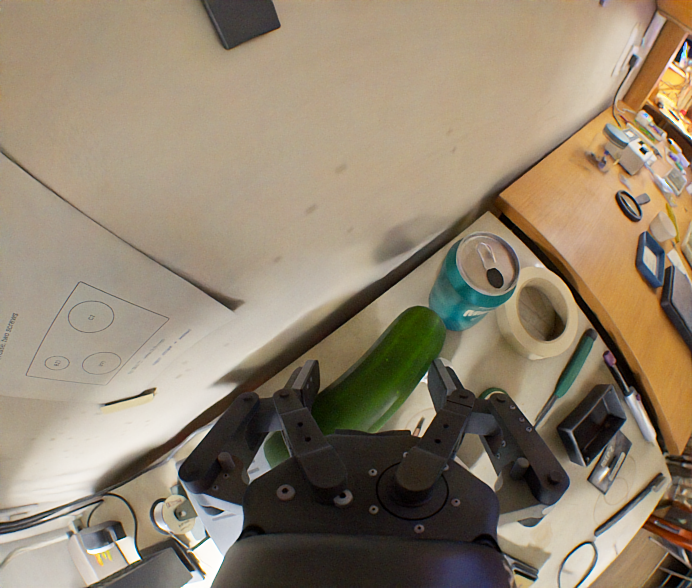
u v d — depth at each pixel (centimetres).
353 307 33.6
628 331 18.5
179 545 20.5
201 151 7.1
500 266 16.0
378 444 7.9
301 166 10.7
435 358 14.2
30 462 8.6
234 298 15.7
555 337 21.5
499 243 16.6
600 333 24.1
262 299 18.0
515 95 13.9
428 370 14.7
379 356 14.0
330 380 26.3
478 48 8.3
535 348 20.9
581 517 14.2
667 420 12.7
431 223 26.8
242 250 12.8
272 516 5.0
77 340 8.2
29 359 5.9
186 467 6.1
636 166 21.7
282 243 14.5
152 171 6.3
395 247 26.0
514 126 18.6
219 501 5.9
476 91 11.7
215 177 8.3
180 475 5.9
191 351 16.9
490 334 24.7
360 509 5.3
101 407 12.4
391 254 26.9
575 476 16.7
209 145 7.1
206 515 15.0
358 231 18.9
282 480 6.4
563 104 20.0
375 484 6.2
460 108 12.7
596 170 26.3
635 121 28.2
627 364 19.0
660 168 23.1
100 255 6.8
